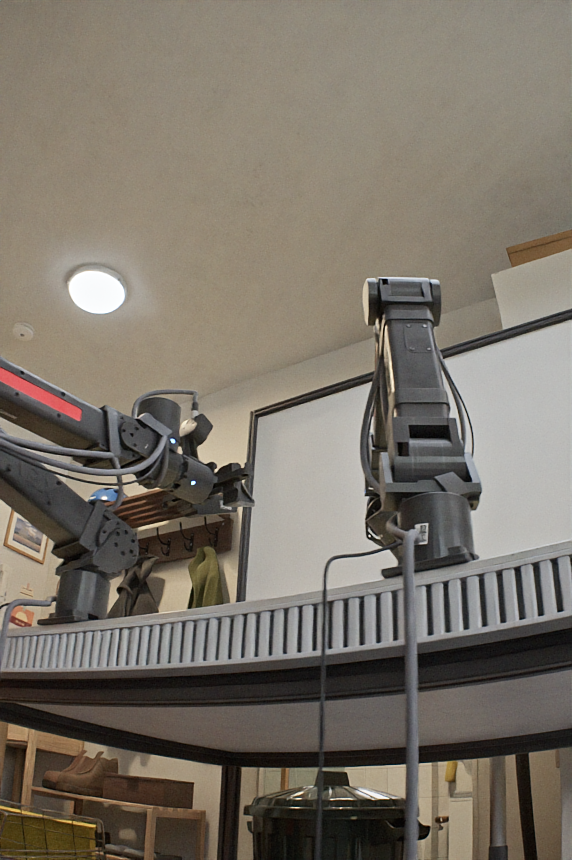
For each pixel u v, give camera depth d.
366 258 2.458
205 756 1.361
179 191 2.207
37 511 0.691
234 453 2.959
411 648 0.382
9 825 1.803
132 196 2.225
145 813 2.259
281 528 1.755
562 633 0.406
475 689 0.652
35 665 0.600
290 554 1.697
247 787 2.145
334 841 1.417
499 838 1.170
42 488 0.692
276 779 4.127
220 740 1.193
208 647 0.501
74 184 2.170
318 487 1.754
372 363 2.780
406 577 0.408
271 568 1.708
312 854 1.406
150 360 3.039
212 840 2.063
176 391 0.991
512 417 1.533
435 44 1.678
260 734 1.054
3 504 3.136
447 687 0.451
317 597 0.521
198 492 0.908
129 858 1.905
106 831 2.300
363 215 2.278
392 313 0.703
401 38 1.672
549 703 0.774
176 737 1.204
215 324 2.815
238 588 1.709
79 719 1.084
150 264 2.516
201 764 2.255
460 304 2.642
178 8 1.606
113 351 2.988
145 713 0.903
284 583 1.662
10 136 1.973
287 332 2.845
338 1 1.581
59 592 0.698
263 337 2.879
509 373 1.596
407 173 2.106
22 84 1.799
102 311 2.666
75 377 3.166
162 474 0.851
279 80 1.822
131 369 3.102
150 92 1.858
